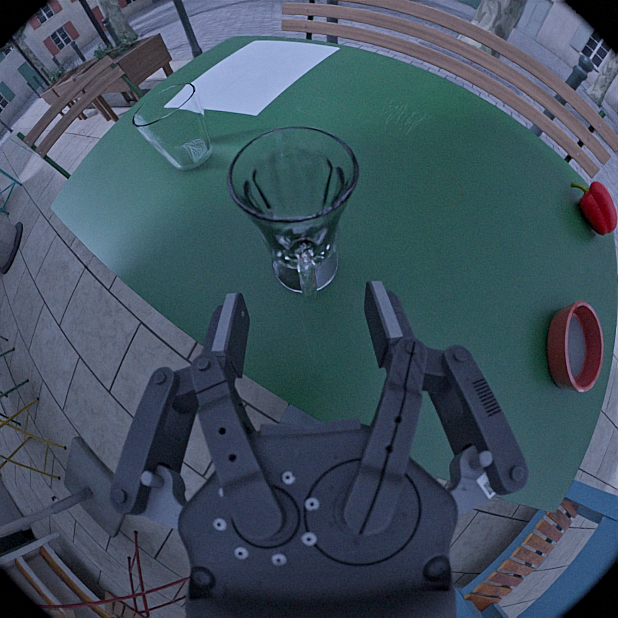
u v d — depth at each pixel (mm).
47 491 782
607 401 727
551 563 482
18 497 732
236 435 64
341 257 227
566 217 227
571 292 206
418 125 259
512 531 658
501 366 199
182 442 84
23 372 956
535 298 209
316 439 67
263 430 71
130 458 60
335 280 223
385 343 94
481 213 231
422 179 241
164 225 245
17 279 1108
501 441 55
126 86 813
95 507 732
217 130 271
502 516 697
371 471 53
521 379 194
